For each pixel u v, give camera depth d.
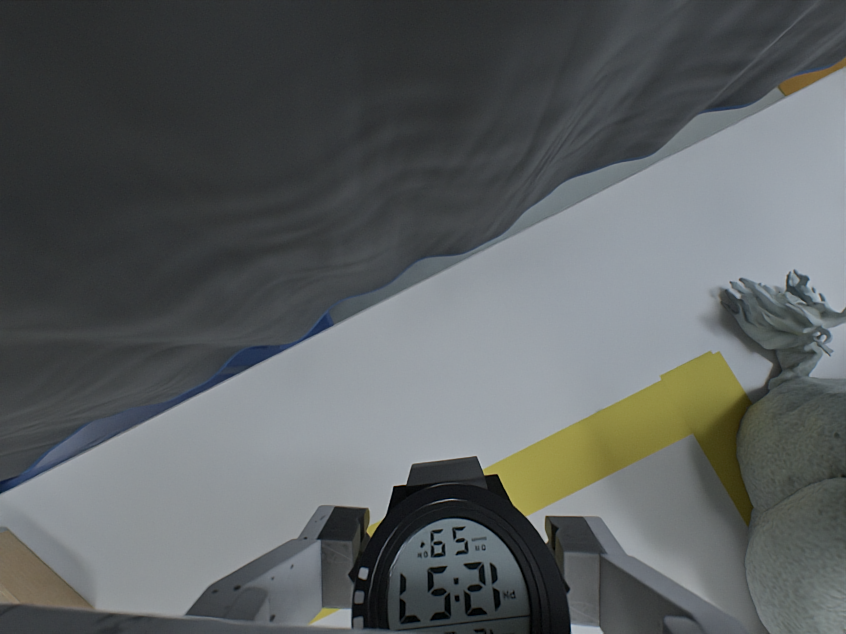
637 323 0.244
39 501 0.258
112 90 0.059
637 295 0.246
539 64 0.096
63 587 0.245
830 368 0.232
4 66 0.051
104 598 0.247
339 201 0.123
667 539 0.227
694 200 0.251
